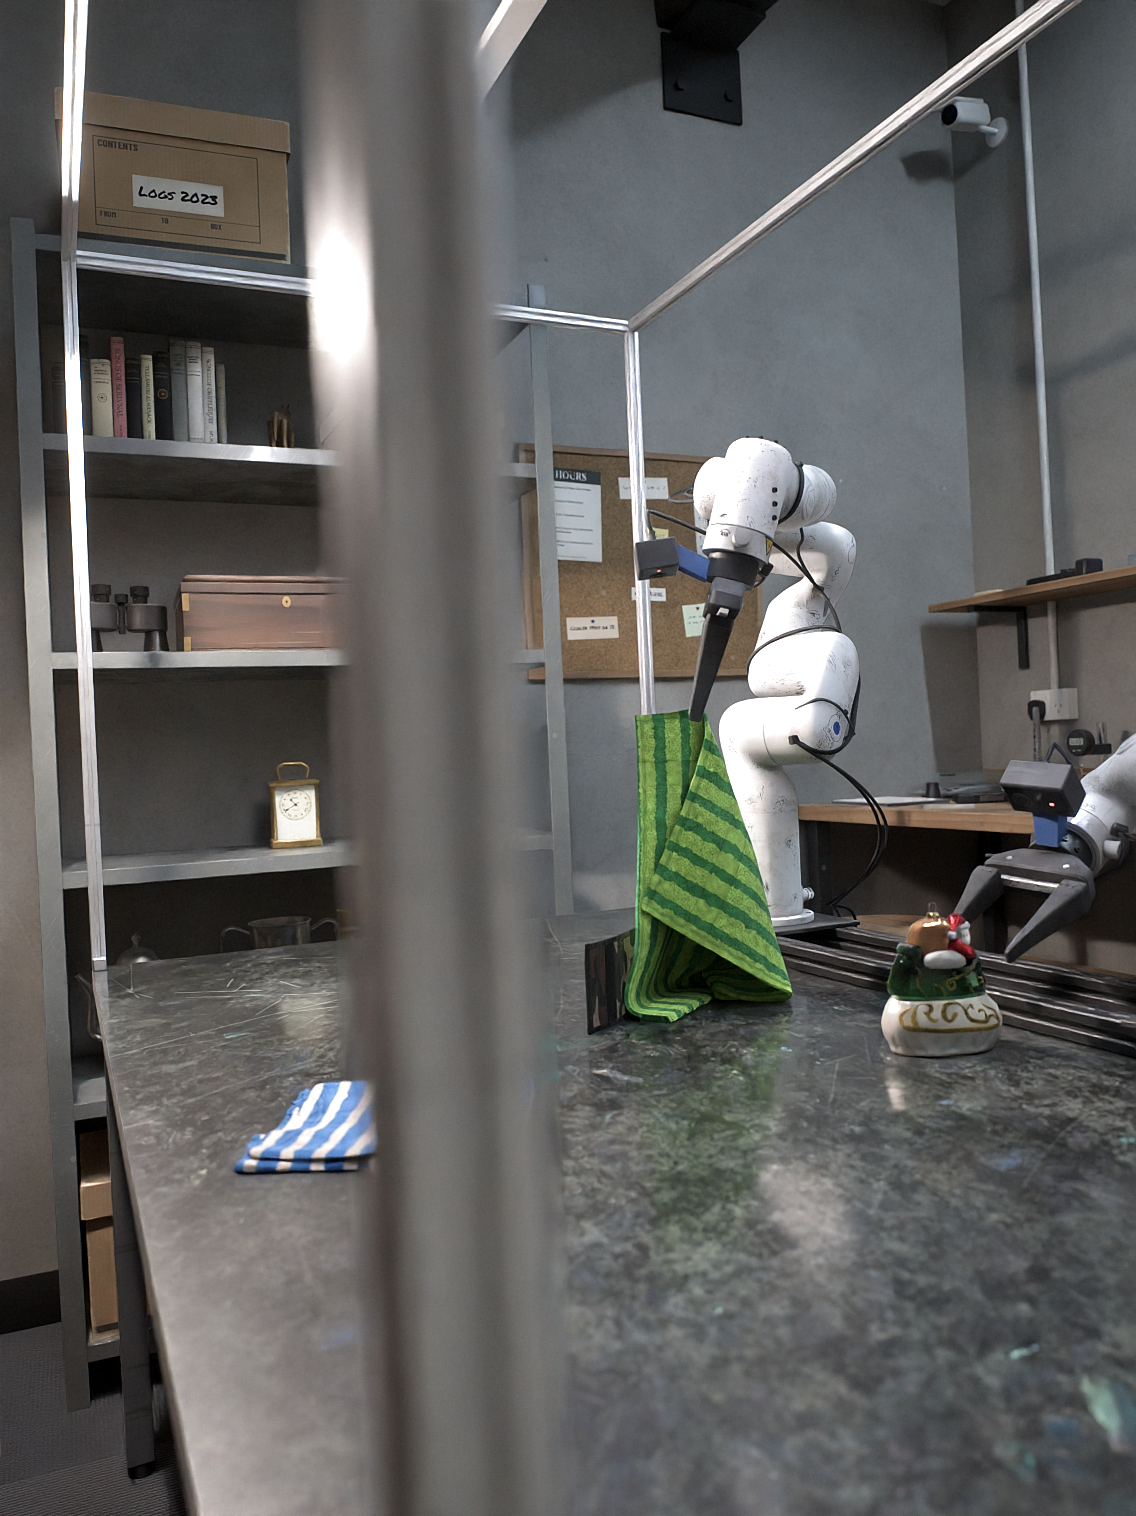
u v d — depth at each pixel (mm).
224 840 2251
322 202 155
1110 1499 413
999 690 2993
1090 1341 523
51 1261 2108
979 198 2976
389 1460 152
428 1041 141
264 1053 1122
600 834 2589
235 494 2188
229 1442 475
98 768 2158
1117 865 1130
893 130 1388
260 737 2283
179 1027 1250
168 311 2097
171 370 2053
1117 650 2649
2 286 2103
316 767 2328
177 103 2236
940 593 3011
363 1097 155
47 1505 1572
